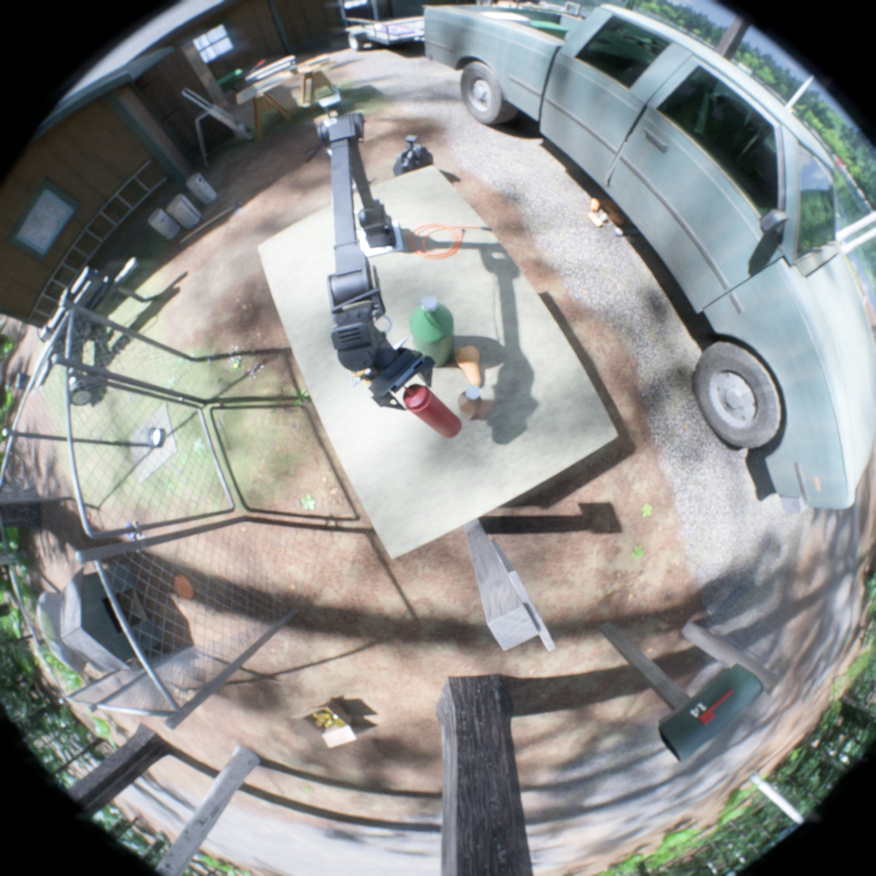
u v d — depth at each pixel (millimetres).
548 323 943
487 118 1995
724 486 1936
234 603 1883
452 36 1193
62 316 1218
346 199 419
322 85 1829
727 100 614
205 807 771
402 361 516
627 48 976
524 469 916
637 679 1836
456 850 507
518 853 457
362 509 1936
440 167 2108
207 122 1696
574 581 1904
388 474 915
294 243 967
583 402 927
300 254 964
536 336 940
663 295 2031
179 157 1806
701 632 1670
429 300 628
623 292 2028
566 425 923
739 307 1196
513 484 913
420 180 984
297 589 1901
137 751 1171
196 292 2045
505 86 1472
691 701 838
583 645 1871
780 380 1109
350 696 1845
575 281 2031
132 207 1690
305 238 968
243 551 1915
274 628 1575
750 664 1067
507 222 2064
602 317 2014
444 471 916
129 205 1628
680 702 892
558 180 2102
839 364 737
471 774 999
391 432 923
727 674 814
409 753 1804
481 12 1023
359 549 1920
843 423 752
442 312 678
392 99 2210
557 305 2018
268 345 2005
